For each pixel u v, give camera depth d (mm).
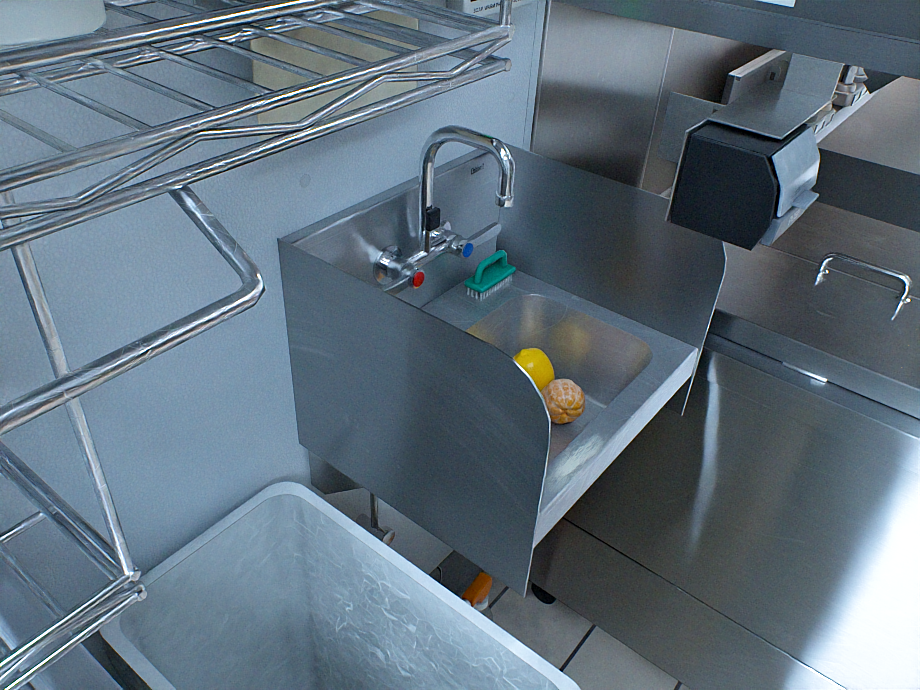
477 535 877
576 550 1537
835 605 1191
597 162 1444
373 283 1007
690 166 853
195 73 703
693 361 1076
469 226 1138
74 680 588
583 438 910
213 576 970
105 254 705
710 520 1276
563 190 1096
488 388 749
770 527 1203
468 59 366
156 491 881
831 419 1032
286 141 294
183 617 955
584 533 1497
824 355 1036
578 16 1181
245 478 999
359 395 903
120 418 797
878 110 1987
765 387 1074
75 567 832
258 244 850
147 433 834
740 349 1106
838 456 1073
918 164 1702
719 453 1202
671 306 1067
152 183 256
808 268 1214
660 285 1063
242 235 826
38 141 617
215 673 1056
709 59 1677
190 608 959
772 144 824
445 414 812
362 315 828
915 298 1156
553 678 811
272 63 315
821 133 1802
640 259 1065
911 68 862
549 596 1713
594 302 1151
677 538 1343
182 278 786
